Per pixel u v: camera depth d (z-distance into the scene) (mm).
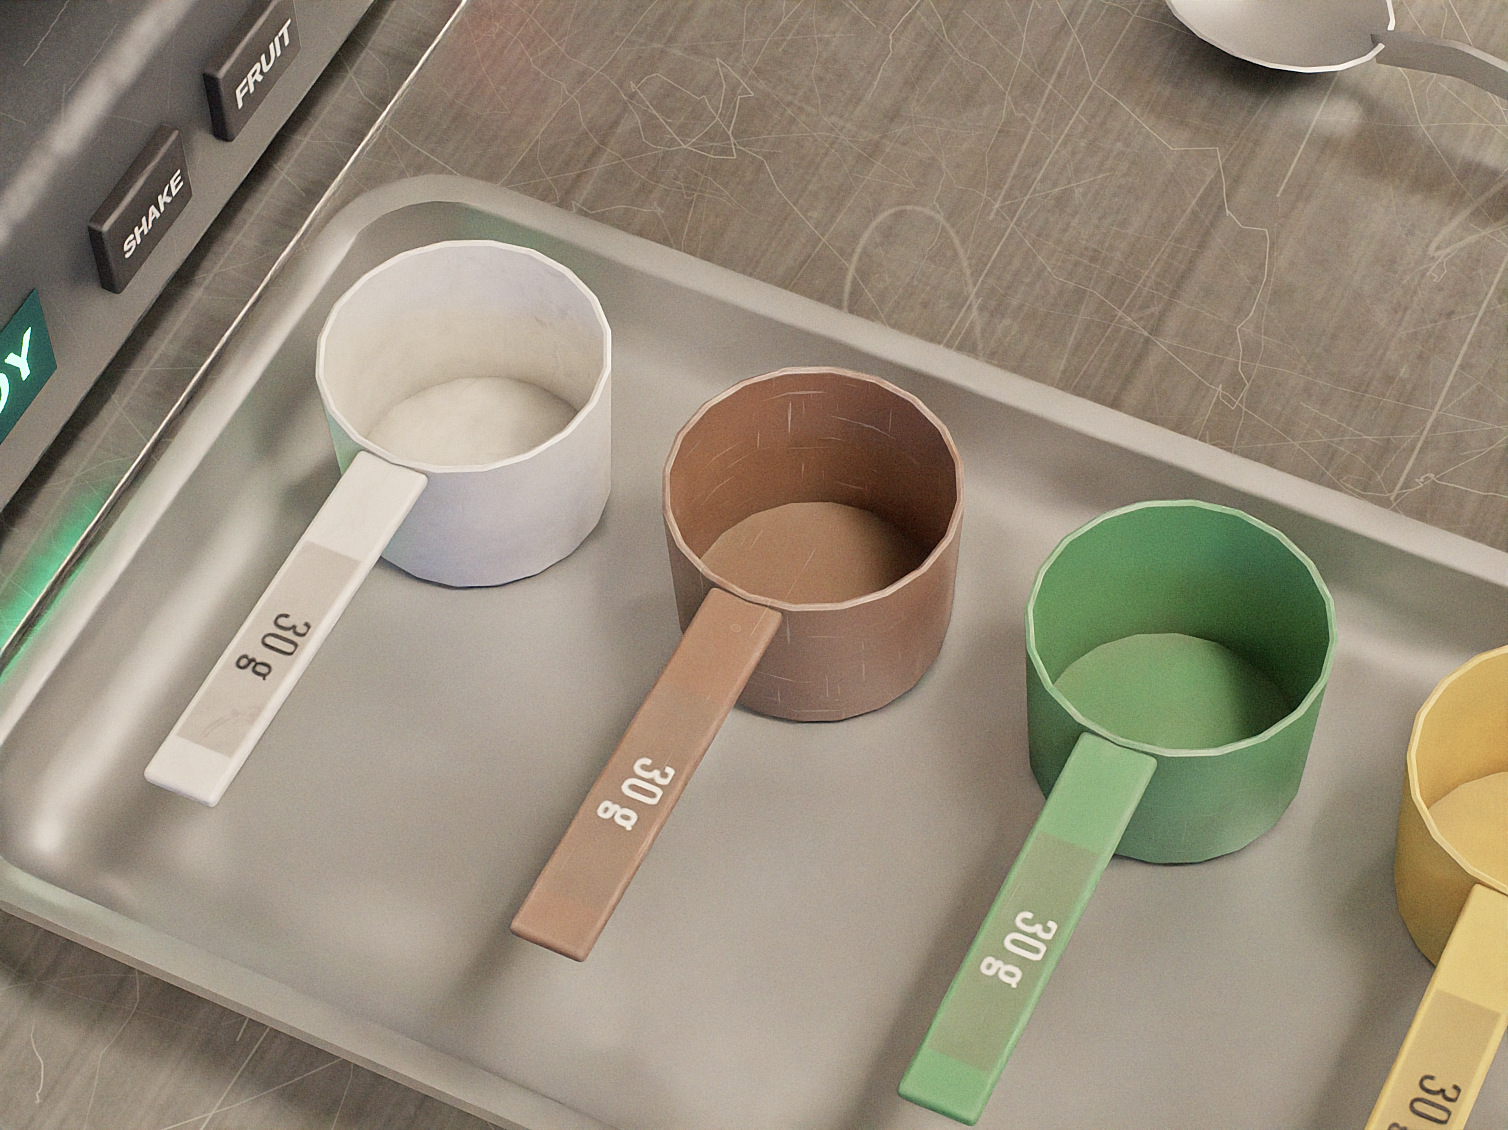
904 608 706
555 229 776
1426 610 735
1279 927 705
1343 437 771
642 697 735
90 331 765
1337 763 724
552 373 767
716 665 691
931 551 745
